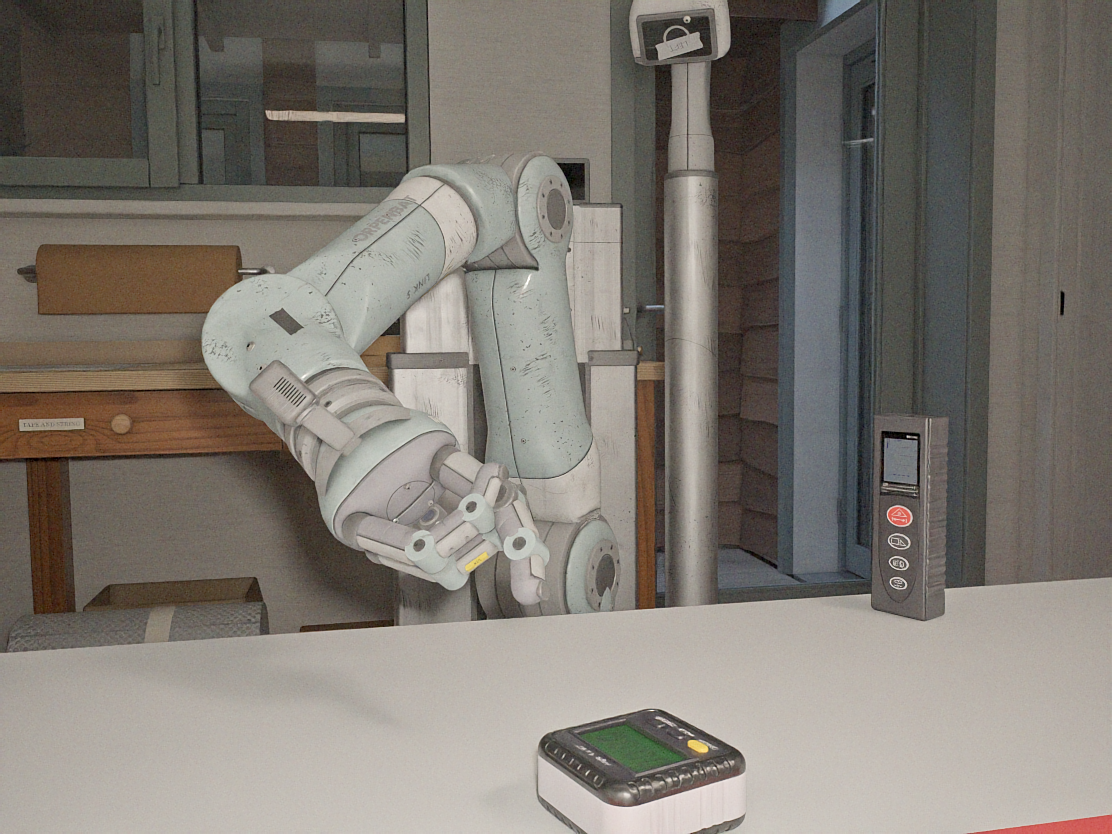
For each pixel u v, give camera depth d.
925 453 0.604
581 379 1.018
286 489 2.355
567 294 0.789
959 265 2.666
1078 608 0.639
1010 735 0.439
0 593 2.255
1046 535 2.580
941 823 0.361
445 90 2.356
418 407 0.990
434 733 0.448
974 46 2.587
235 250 2.170
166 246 2.157
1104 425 2.577
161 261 2.128
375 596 2.411
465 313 0.996
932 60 2.768
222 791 0.392
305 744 0.437
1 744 0.441
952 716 0.461
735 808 0.353
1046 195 2.548
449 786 0.395
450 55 2.352
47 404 1.624
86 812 0.376
